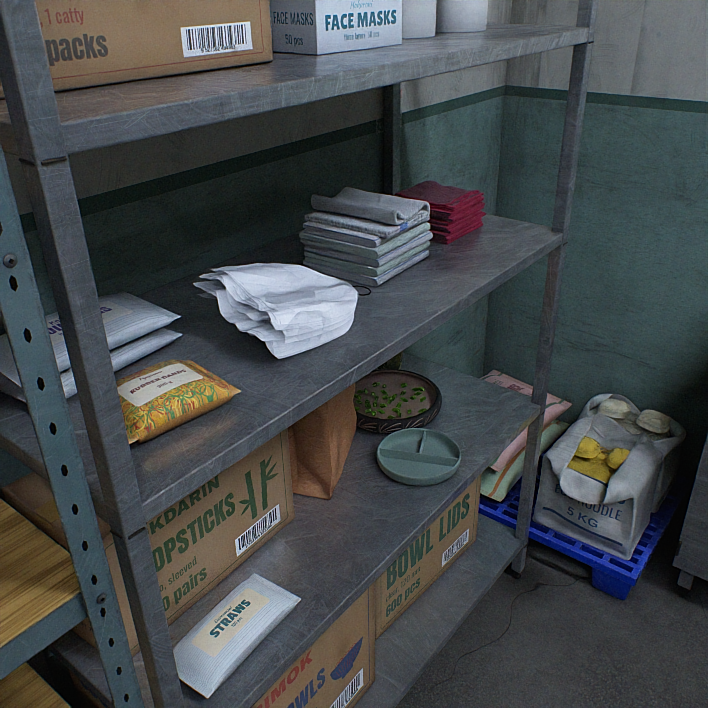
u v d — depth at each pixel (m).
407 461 1.596
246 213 1.487
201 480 0.865
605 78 2.009
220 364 1.081
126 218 1.259
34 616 0.737
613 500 1.887
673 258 2.086
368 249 1.296
